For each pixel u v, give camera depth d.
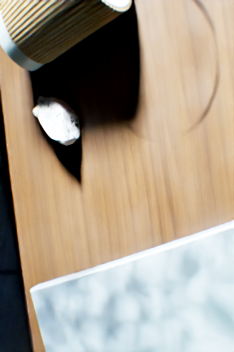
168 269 0.400
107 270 0.428
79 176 0.453
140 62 0.412
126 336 0.426
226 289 0.377
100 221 0.448
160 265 0.403
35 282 0.493
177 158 0.405
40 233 0.483
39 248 0.485
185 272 0.393
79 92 0.444
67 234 0.467
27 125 0.477
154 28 0.402
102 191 0.443
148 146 0.417
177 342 0.402
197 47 0.386
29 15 0.366
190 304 0.393
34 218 0.484
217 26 0.376
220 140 0.385
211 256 0.380
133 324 0.421
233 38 0.371
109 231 0.444
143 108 0.415
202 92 0.388
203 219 0.399
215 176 0.391
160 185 0.415
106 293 0.431
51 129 0.430
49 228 0.477
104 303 0.433
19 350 1.491
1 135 1.433
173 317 0.402
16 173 0.490
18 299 1.468
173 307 0.401
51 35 0.376
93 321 0.441
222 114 0.382
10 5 0.374
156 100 0.409
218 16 0.375
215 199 0.393
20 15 0.371
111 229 0.443
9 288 1.481
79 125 0.446
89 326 0.444
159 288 0.405
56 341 0.465
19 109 0.480
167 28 0.397
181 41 0.392
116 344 0.432
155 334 0.412
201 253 0.384
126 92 0.421
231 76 0.375
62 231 0.469
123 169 0.431
